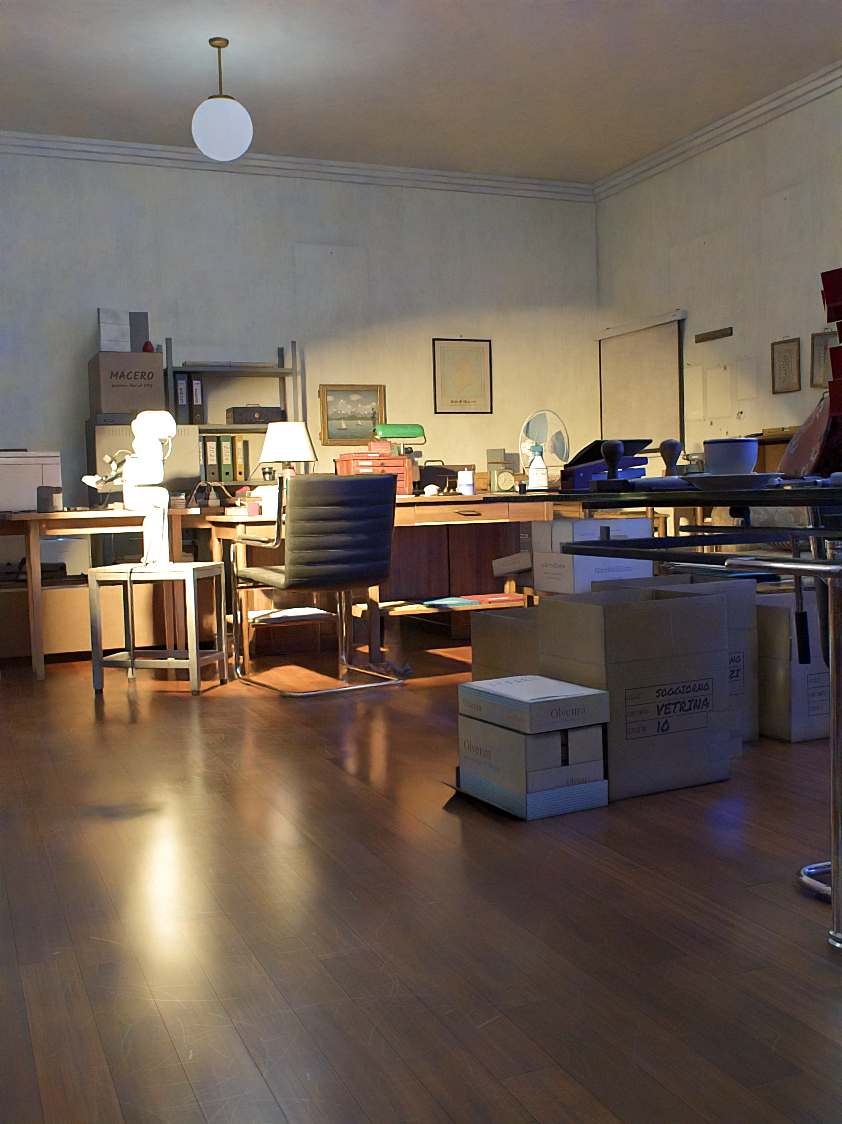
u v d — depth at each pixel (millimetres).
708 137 7706
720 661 2840
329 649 5550
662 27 5998
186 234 7902
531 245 8960
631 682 2710
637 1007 1626
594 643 2709
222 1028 1600
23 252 7490
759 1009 1609
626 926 1928
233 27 5832
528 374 8995
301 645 5491
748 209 7470
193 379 7632
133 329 7584
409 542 5711
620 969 1756
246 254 8073
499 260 8856
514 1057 1493
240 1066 1491
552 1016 1606
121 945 1912
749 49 6337
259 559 5399
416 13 5730
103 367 7119
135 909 2080
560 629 2833
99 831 2583
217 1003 1680
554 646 2860
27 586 5245
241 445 7759
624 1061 1474
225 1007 1666
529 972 1756
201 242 7945
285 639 5459
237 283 8056
